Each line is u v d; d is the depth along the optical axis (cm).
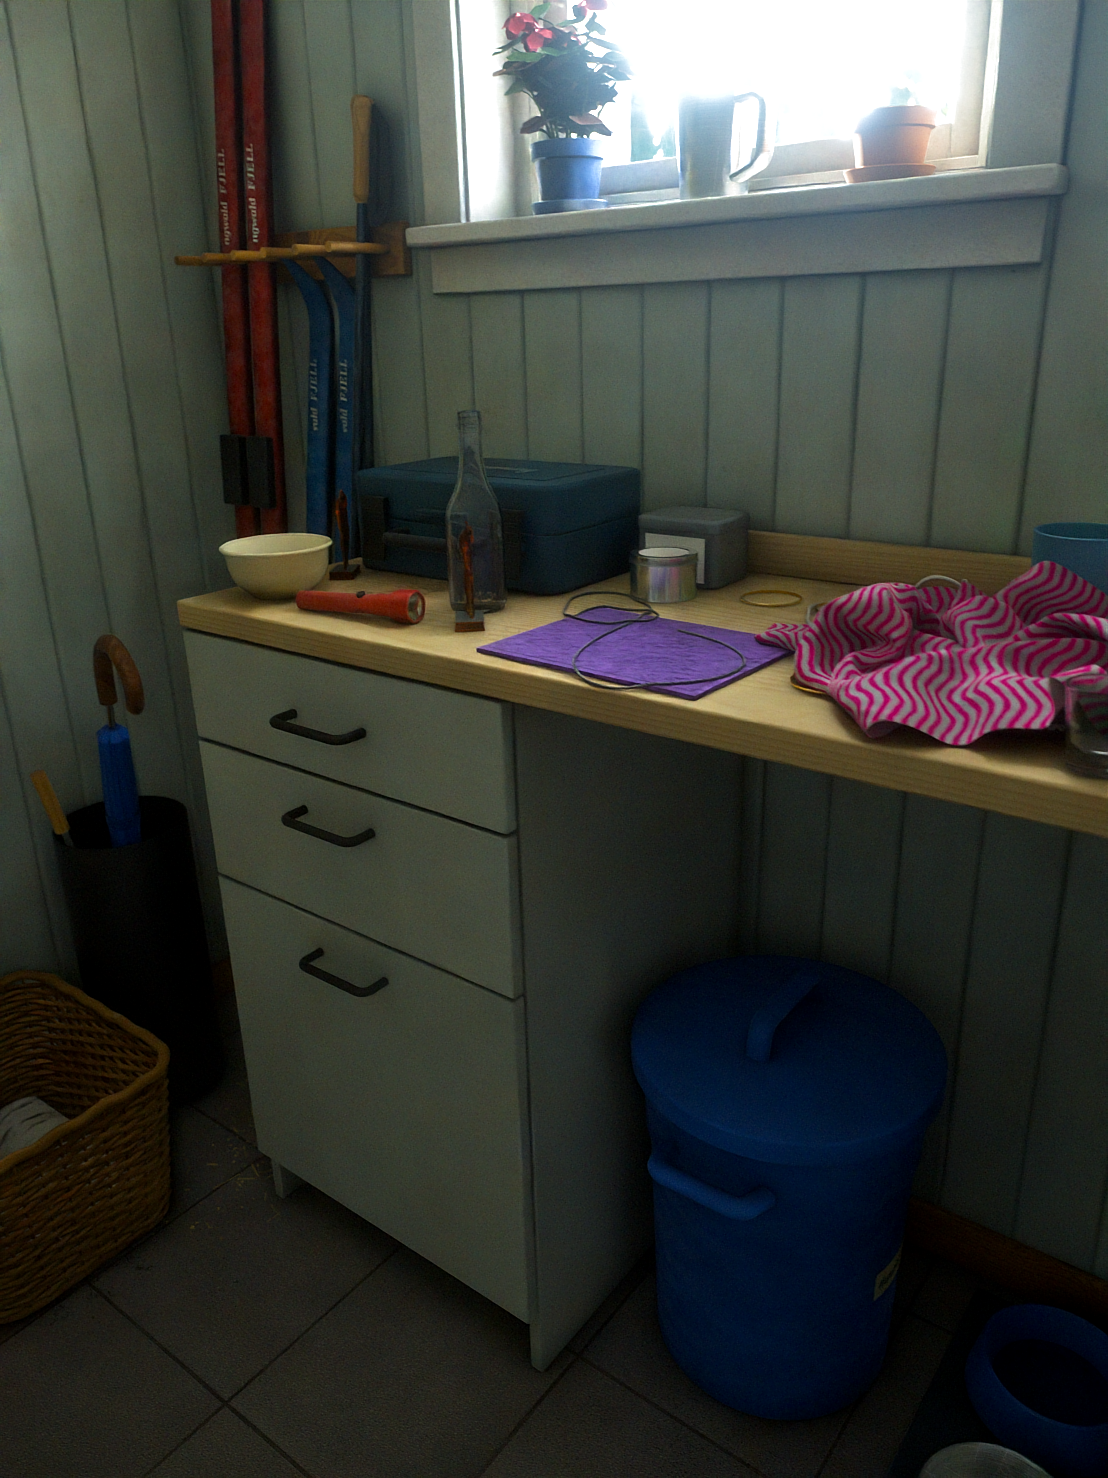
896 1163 115.7
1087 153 103.4
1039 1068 133.3
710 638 106.0
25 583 166.6
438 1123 128.4
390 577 139.0
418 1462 123.7
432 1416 128.9
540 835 111.7
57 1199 142.0
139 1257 152.2
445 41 141.2
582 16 131.8
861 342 121.5
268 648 122.8
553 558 125.5
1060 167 102.0
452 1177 129.9
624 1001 132.4
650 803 128.3
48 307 161.6
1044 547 94.4
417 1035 126.0
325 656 116.1
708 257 127.9
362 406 159.3
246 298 172.1
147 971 171.9
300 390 178.1
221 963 209.7
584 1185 133.1
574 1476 121.7
